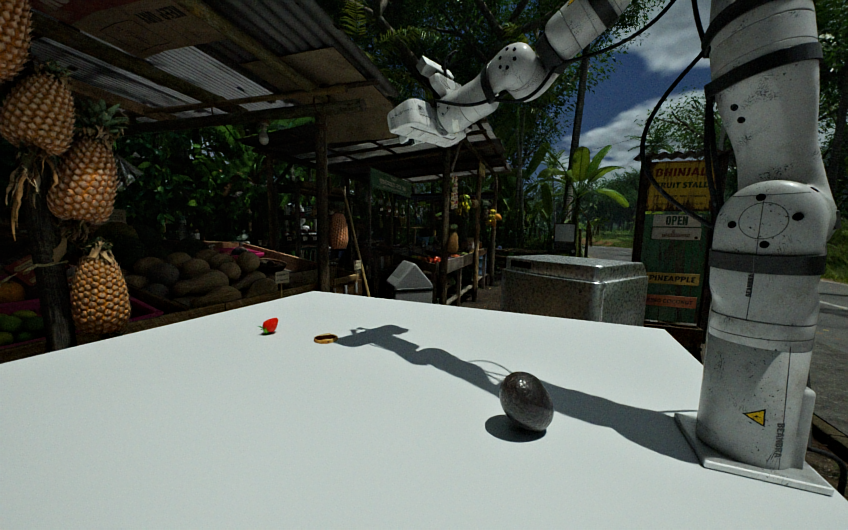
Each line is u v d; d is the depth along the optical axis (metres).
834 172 14.441
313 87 1.858
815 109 0.371
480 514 0.319
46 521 0.301
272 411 0.489
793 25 0.353
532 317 1.063
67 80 0.894
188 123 2.299
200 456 0.390
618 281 1.937
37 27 1.403
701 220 0.439
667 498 0.344
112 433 0.429
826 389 2.360
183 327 0.877
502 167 6.467
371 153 4.947
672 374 0.651
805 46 0.350
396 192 4.366
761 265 0.362
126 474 0.360
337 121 2.451
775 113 0.380
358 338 0.821
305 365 0.654
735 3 0.381
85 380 0.571
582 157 9.392
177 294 1.523
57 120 0.839
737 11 0.379
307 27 1.510
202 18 1.281
